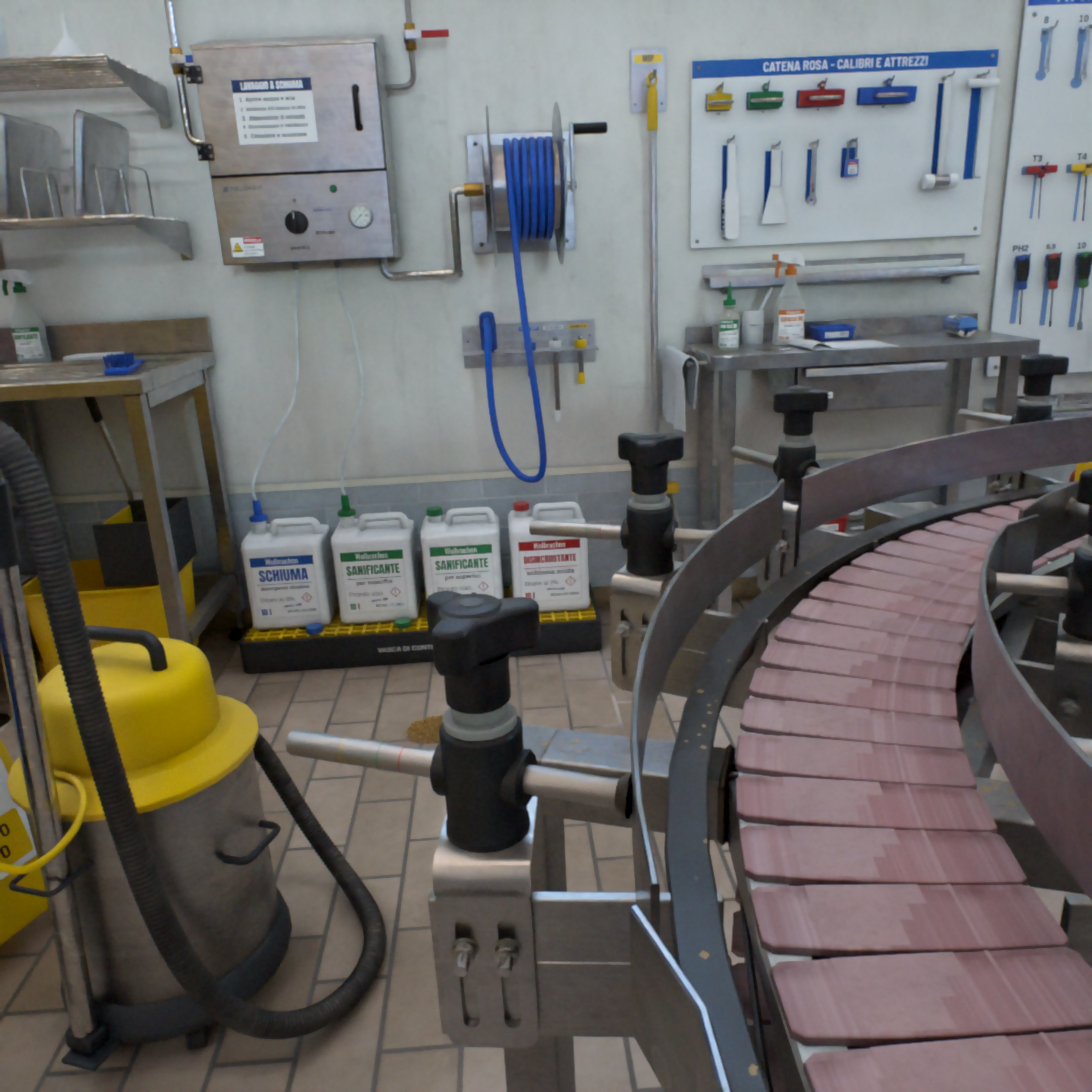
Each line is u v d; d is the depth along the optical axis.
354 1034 1.400
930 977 0.323
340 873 1.685
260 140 2.329
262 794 2.042
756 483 2.910
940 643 0.585
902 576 0.701
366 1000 1.463
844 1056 0.294
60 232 2.564
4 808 1.597
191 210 2.566
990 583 0.557
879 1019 0.307
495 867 0.369
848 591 0.677
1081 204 2.683
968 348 2.450
